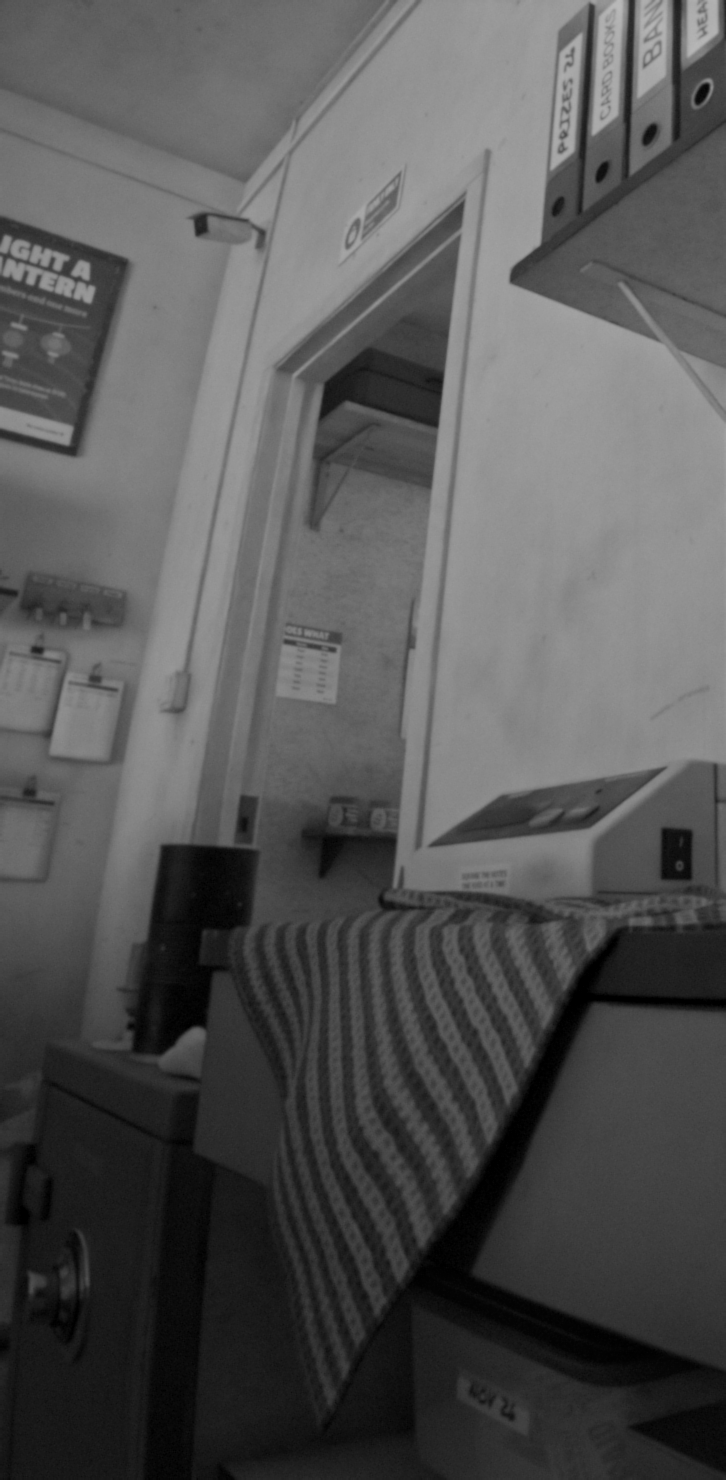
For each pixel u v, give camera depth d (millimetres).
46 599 2799
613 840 763
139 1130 861
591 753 1326
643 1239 420
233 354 3109
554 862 772
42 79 3173
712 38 1023
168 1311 750
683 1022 442
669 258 1116
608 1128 454
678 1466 491
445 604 1713
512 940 530
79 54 3089
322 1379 474
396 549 3544
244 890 1085
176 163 3505
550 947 503
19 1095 2226
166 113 3329
